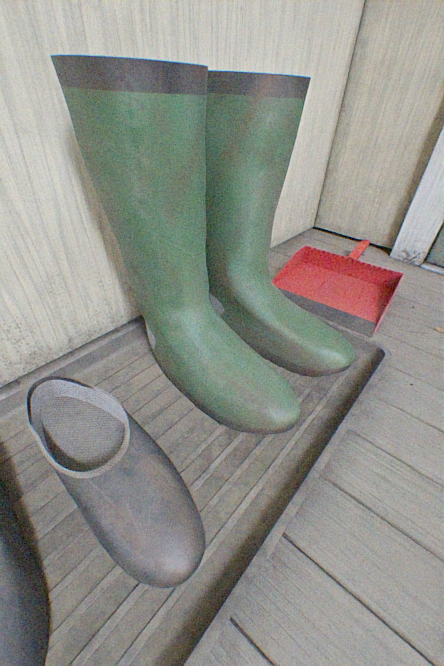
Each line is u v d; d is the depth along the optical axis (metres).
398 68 0.690
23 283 0.388
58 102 0.333
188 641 0.246
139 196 0.282
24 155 0.331
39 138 0.334
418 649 0.255
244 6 0.453
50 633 0.247
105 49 0.345
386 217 0.850
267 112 0.329
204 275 0.383
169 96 0.235
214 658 0.244
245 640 0.253
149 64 0.217
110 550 0.258
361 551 0.306
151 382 0.457
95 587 0.269
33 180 0.347
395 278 0.697
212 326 0.410
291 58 0.577
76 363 0.452
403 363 0.525
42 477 0.340
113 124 0.241
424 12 0.625
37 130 0.330
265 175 0.373
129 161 0.261
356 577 0.289
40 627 0.228
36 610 0.232
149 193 0.280
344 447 0.395
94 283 0.467
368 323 0.600
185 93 0.242
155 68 0.220
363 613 0.269
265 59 0.529
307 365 0.462
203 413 0.419
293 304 0.498
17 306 0.395
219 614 0.241
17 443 0.371
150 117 0.237
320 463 0.344
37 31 0.296
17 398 0.403
